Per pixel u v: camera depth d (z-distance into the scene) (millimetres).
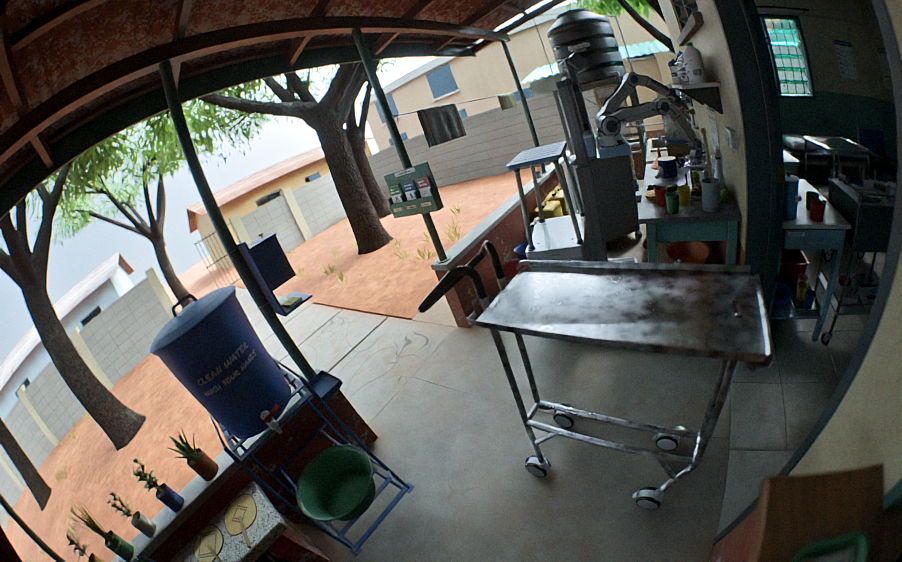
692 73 1065
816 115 1519
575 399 1541
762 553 116
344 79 4141
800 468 284
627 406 1366
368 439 1671
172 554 619
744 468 779
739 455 842
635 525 840
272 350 3256
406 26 1905
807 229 849
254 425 851
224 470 988
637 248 2620
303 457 1333
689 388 1275
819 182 1816
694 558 593
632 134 3837
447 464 1437
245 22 1136
